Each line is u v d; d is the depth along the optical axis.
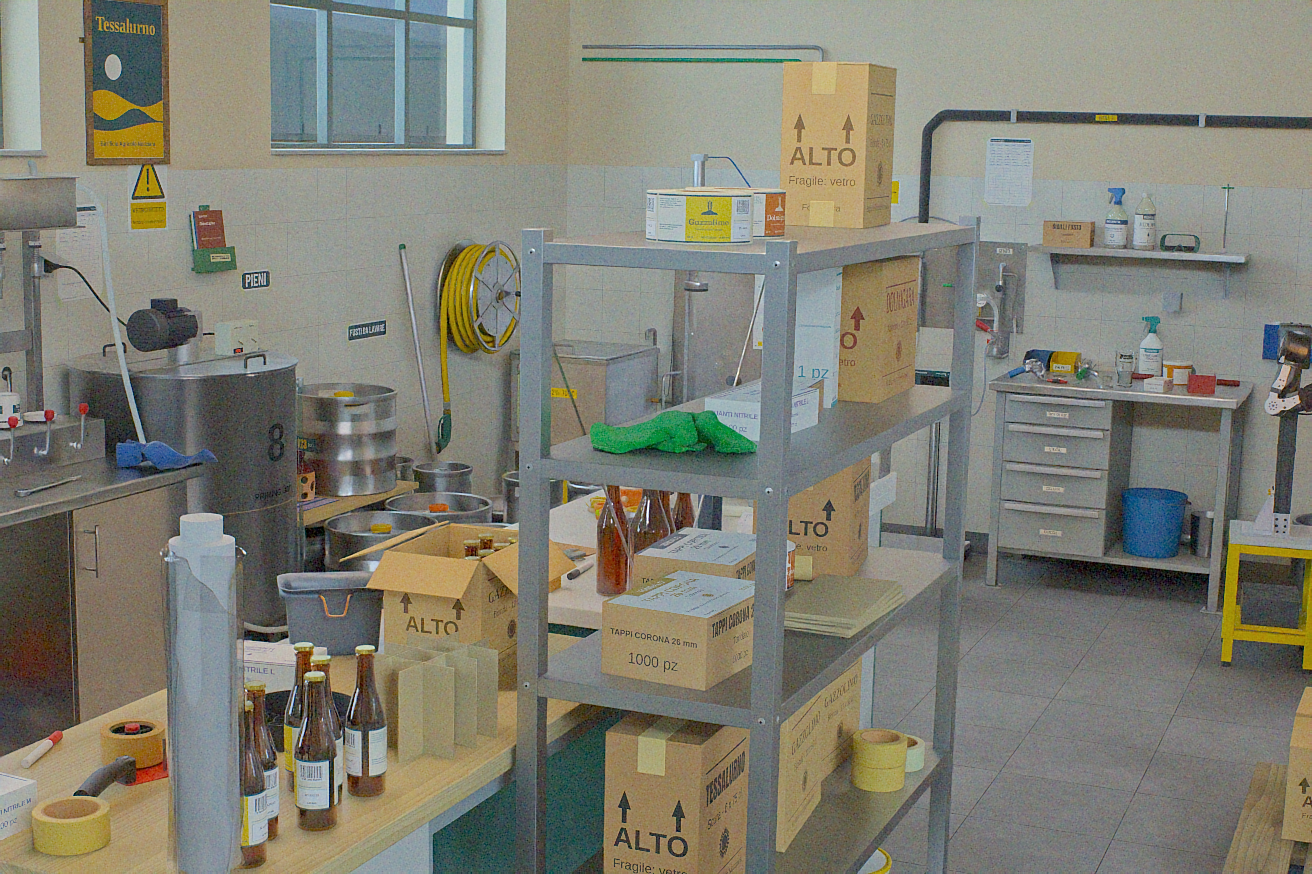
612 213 8.792
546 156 8.637
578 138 8.807
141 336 5.476
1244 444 7.775
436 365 7.852
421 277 7.673
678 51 8.542
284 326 6.788
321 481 6.606
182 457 5.045
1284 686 6.349
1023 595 7.563
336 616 3.431
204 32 6.201
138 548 4.989
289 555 5.699
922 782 3.721
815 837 3.408
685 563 3.267
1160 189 7.766
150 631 5.067
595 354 8.161
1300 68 7.474
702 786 2.975
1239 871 4.340
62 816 2.581
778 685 2.801
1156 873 4.686
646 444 2.949
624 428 3.078
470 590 3.281
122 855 2.510
